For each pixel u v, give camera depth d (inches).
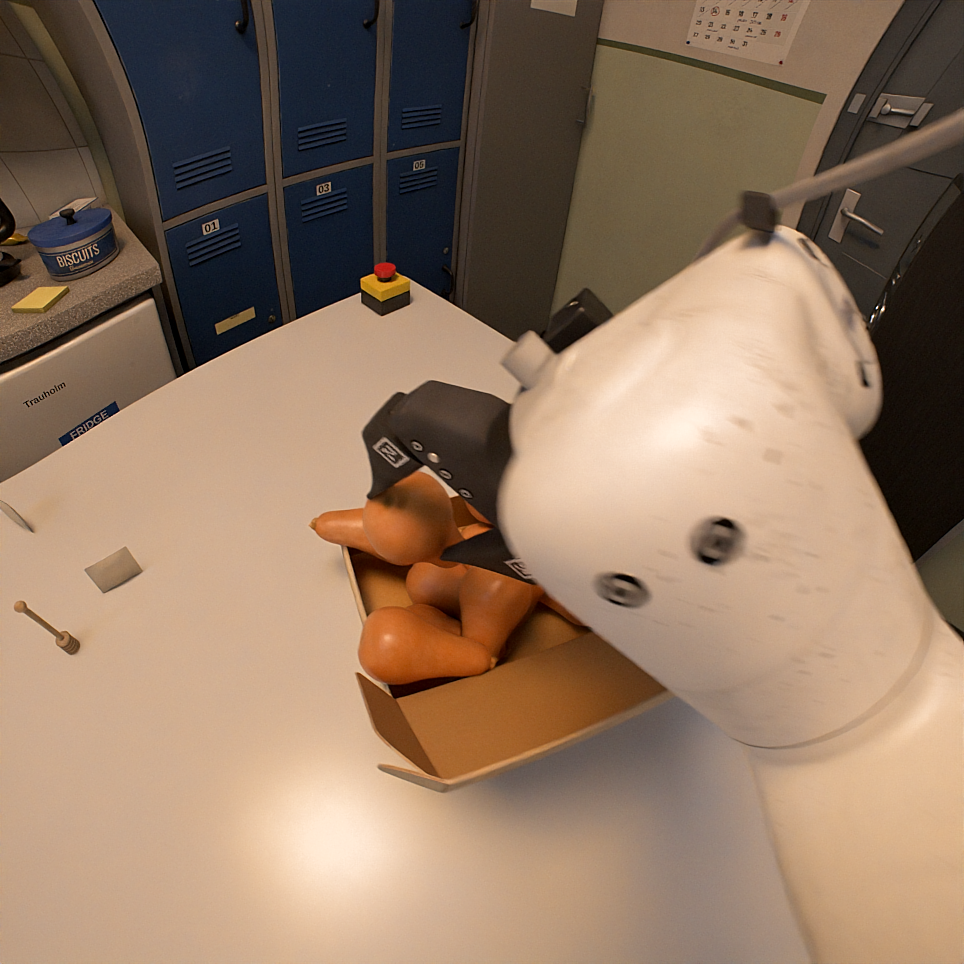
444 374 33.51
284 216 43.29
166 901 13.26
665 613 3.36
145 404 29.62
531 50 46.83
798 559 3.10
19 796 14.65
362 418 30.23
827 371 4.62
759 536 3.01
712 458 2.95
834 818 3.83
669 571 3.15
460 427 9.84
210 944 12.72
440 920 13.97
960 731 3.56
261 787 16.49
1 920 12.85
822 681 3.53
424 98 44.99
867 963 3.12
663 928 14.03
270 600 22.07
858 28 35.43
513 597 18.52
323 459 27.89
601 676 14.40
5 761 15.28
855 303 48.93
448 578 20.85
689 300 4.46
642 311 6.58
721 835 16.30
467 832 16.39
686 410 3.07
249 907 13.46
